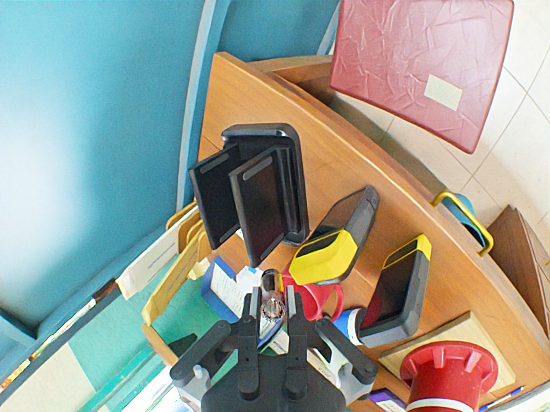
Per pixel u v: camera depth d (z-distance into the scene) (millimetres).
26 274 343
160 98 475
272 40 659
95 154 404
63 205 385
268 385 123
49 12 166
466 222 674
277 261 500
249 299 201
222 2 390
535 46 407
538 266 425
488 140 696
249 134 359
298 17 670
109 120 391
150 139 526
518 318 224
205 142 473
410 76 447
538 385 206
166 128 551
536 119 518
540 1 299
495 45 295
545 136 510
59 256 431
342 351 142
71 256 472
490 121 663
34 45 175
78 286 547
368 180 310
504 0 232
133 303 654
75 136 337
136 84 397
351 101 997
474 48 329
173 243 543
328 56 681
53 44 204
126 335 588
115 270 641
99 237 543
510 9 232
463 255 262
